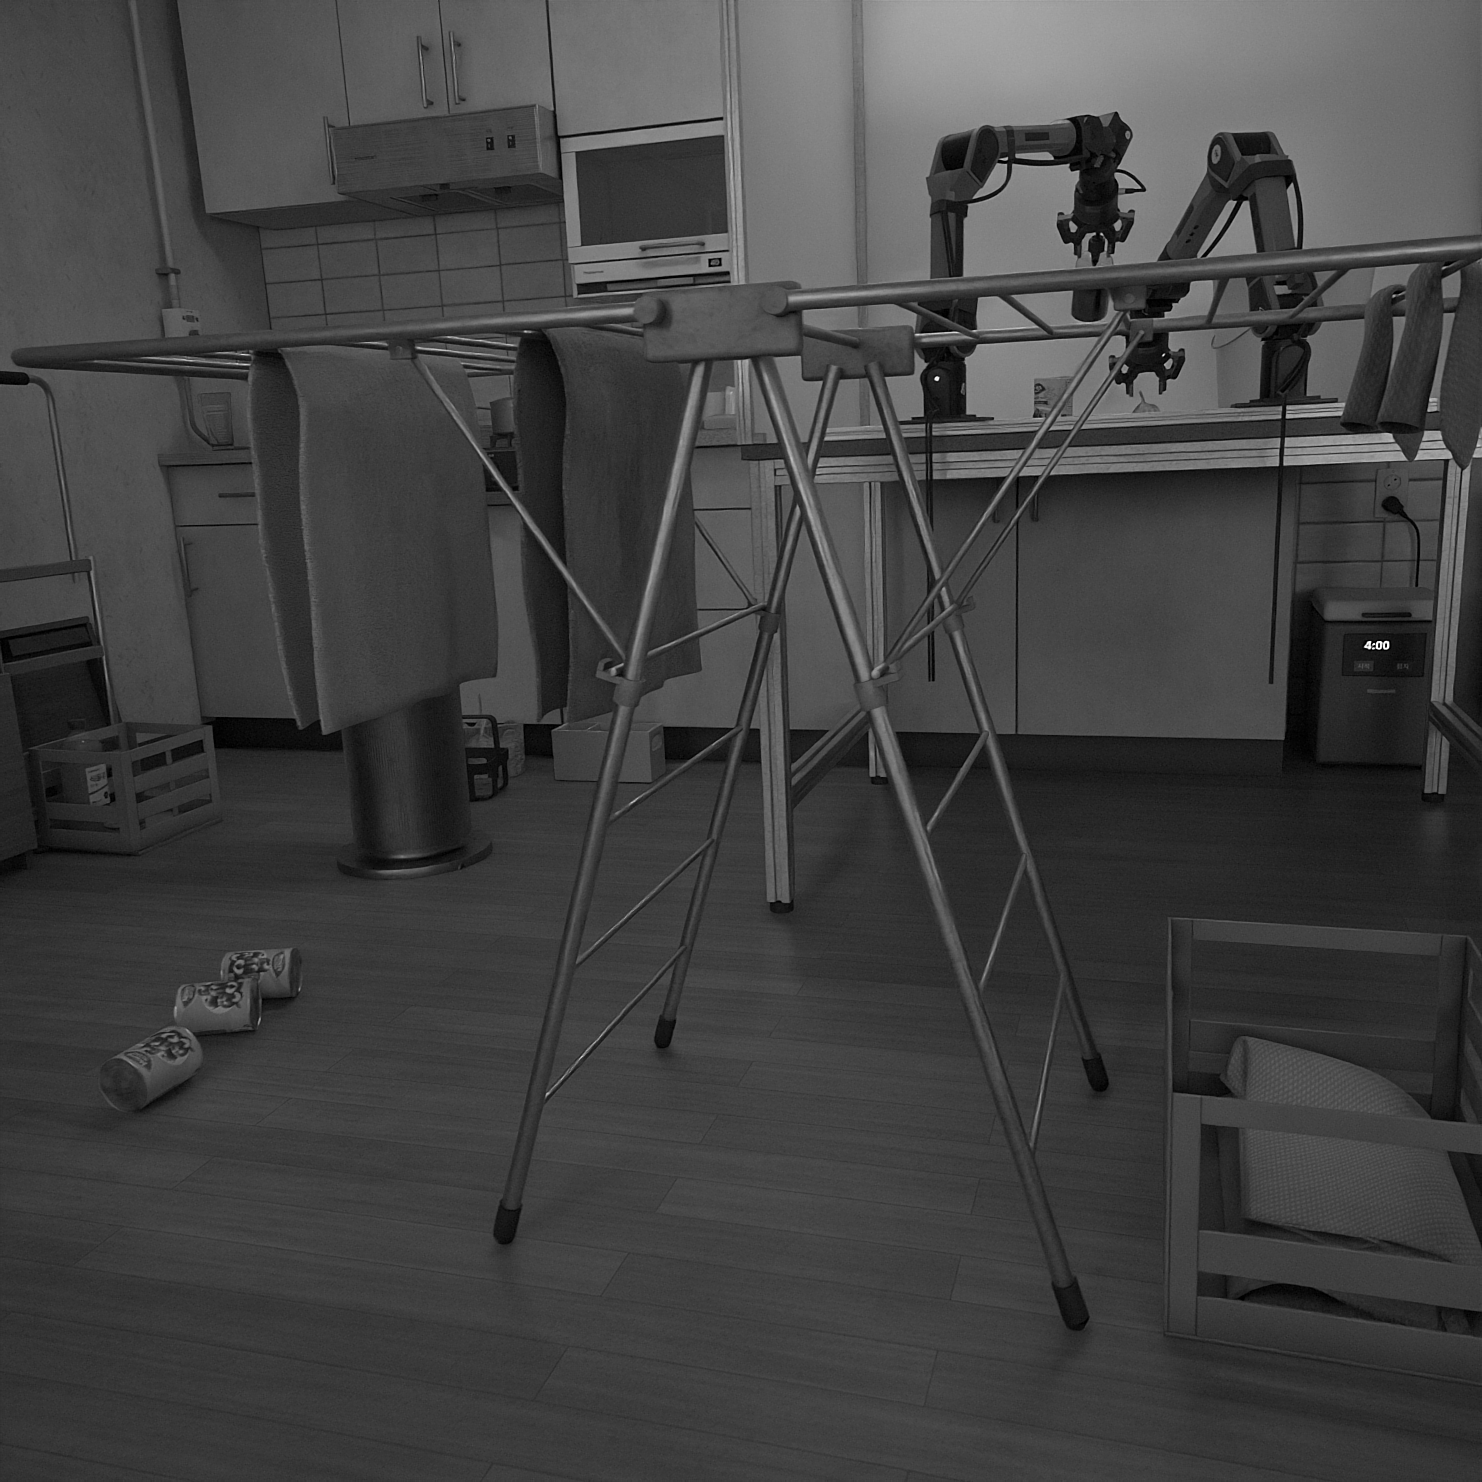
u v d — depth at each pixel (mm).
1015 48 2864
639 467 1459
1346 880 2443
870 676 1175
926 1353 1235
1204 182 2156
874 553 3138
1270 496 2983
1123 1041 1840
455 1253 1420
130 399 3669
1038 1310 1289
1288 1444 1114
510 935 2342
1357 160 2734
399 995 2103
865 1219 1447
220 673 3900
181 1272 1412
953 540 3205
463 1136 1660
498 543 3553
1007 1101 1223
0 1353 1302
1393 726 3149
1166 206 2847
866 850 2736
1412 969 2042
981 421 2111
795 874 2604
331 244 4102
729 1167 1562
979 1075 1759
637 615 1225
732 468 3324
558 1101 1738
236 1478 1127
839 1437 1138
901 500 3220
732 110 2108
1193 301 2872
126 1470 1143
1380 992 1965
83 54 3503
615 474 1382
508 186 3615
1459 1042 1554
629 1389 1205
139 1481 1130
